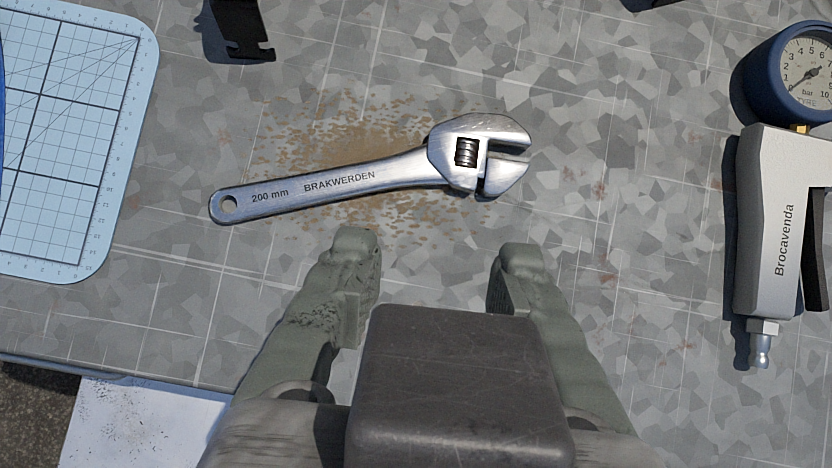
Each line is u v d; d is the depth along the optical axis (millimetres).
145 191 348
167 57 359
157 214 347
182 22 362
